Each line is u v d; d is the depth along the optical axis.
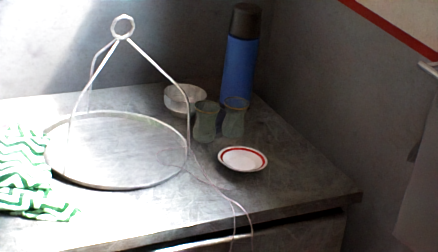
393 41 1.985
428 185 1.776
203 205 1.854
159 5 2.235
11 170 1.781
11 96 2.164
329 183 1.990
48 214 1.754
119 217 1.781
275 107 2.460
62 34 2.149
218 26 2.346
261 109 2.269
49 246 1.672
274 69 2.440
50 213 1.757
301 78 2.328
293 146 2.119
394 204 2.053
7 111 2.105
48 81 2.191
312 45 2.266
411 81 1.949
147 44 2.272
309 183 1.980
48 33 2.131
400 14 1.954
